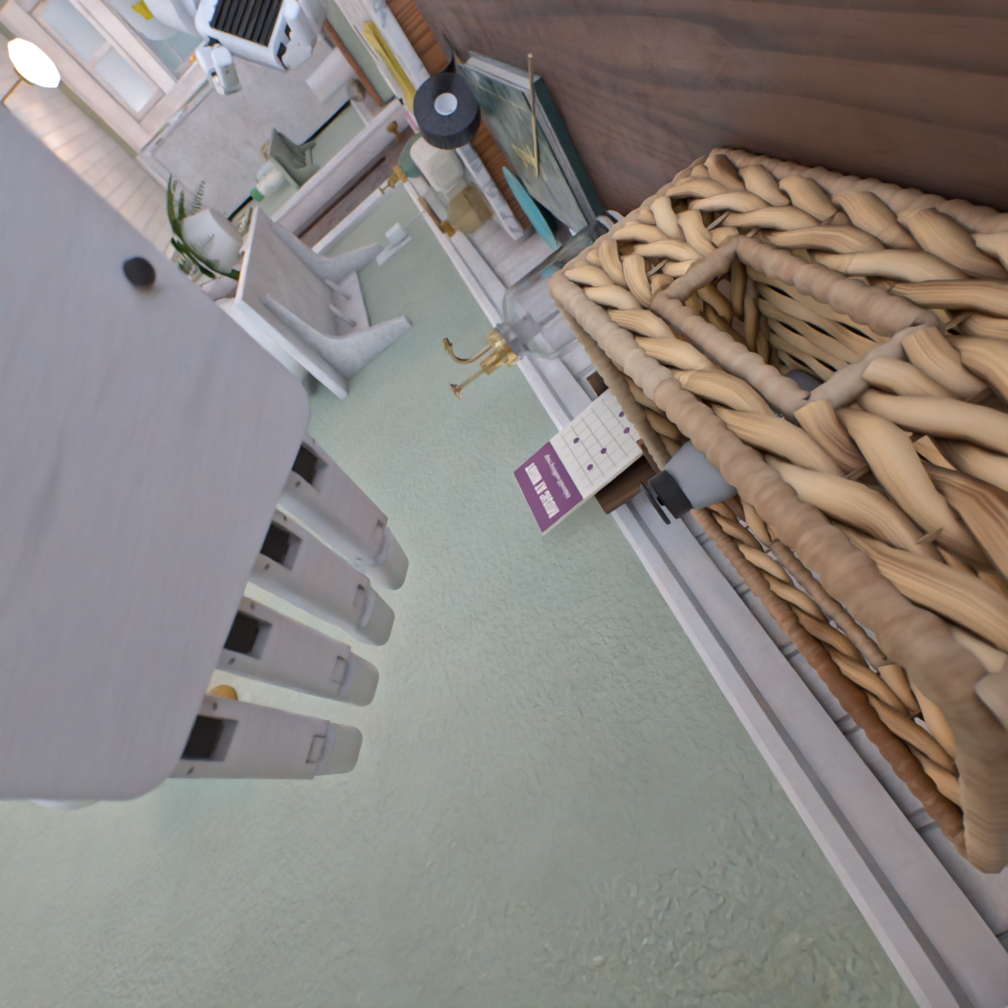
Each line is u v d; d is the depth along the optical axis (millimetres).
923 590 117
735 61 227
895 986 309
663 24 256
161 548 87
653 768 439
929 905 310
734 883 372
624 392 356
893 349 154
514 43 467
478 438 802
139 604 84
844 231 191
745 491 157
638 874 406
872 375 153
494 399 832
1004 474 122
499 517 691
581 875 427
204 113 3102
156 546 86
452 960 446
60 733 74
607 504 526
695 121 285
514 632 585
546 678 535
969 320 152
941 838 330
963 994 285
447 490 778
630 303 245
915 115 168
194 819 707
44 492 73
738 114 248
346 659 154
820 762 372
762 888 363
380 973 472
